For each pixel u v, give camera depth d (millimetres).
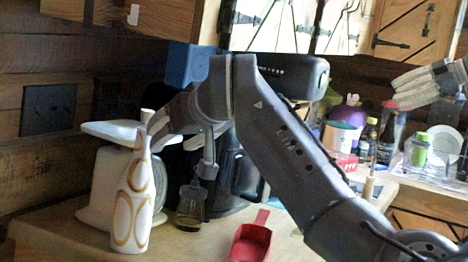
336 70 2833
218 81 762
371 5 2248
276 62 1641
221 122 852
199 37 1017
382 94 2748
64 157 1336
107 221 1237
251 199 1427
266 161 716
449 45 2265
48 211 1291
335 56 2812
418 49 2293
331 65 2830
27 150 1227
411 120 2731
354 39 2031
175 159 1378
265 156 717
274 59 1644
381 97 2750
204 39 1034
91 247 1149
